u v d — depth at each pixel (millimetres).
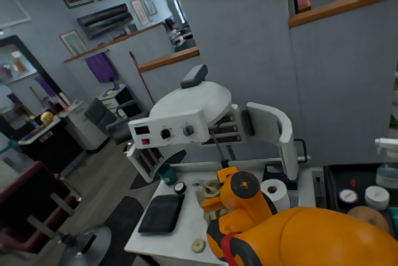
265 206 511
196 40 1224
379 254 198
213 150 1758
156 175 2745
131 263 1887
